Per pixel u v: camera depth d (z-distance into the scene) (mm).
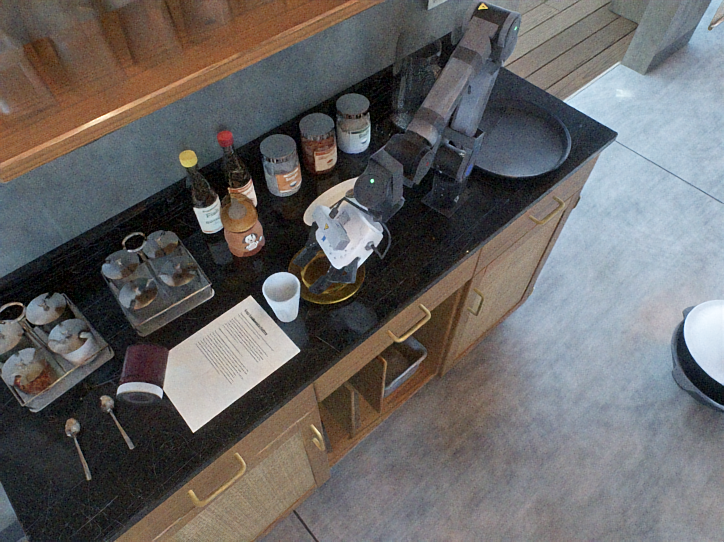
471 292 1390
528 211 1273
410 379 1811
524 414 1842
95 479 864
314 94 1264
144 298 968
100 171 1002
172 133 1059
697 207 2392
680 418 1832
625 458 1755
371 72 1355
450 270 1121
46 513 834
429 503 1677
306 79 1215
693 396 1776
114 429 911
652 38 2812
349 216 924
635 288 2142
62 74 735
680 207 2392
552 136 1332
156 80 727
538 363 1953
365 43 1272
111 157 999
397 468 1739
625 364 1950
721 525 1637
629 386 1900
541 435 1800
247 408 932
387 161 832
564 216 1560
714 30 3216
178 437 903
